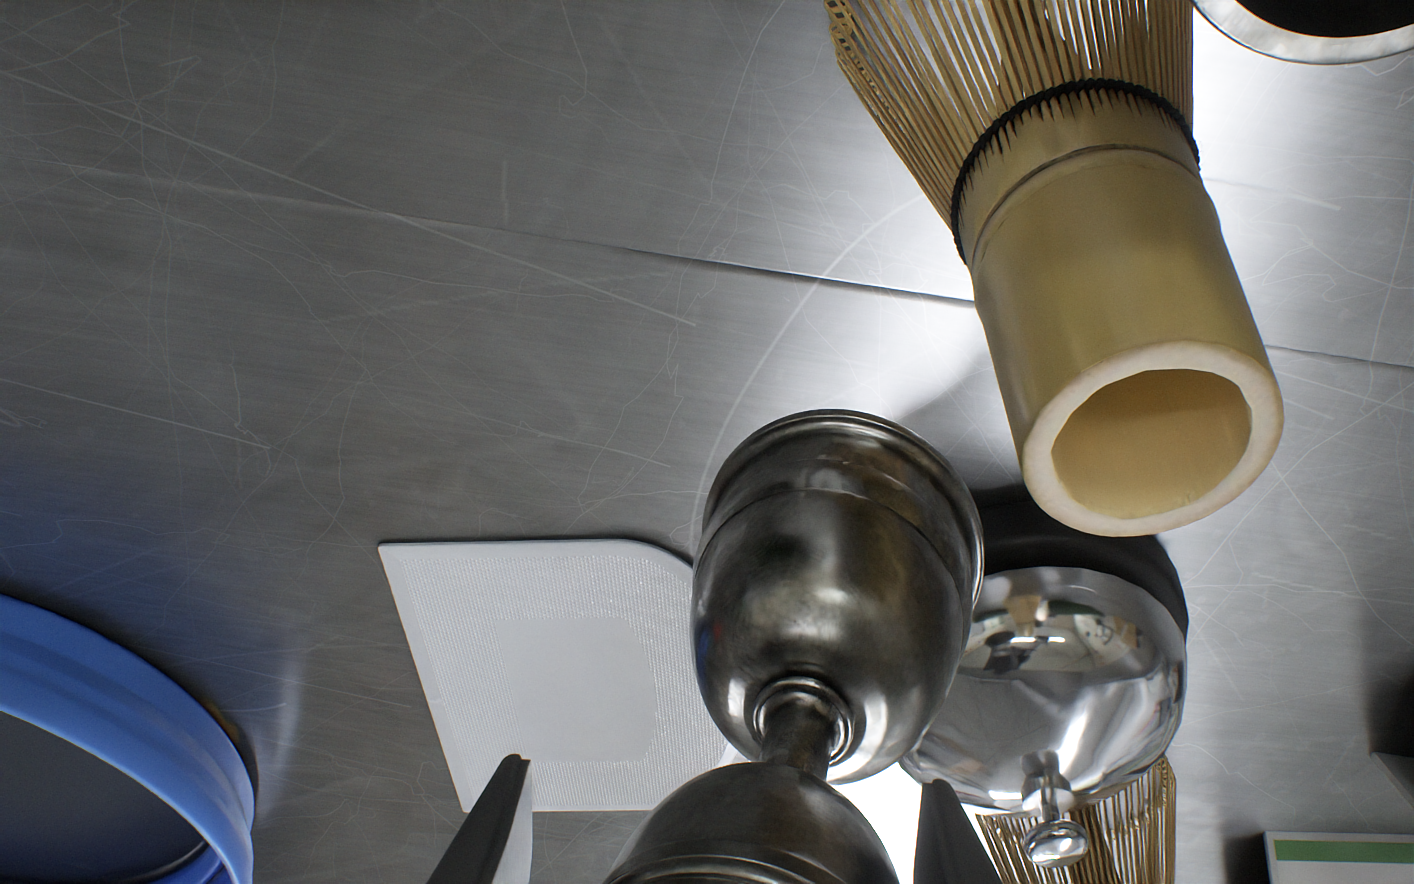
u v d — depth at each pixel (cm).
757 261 25.3
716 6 21.7
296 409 28.2
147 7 21.8
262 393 27.9
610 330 26.5
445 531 30.9
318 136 23.5
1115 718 28.4
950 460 29.0
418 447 28.9
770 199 24.3
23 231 25.0
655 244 25.0
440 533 30.9
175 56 22.4
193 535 31.1
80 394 27.9
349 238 25.0
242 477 29.7
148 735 32.8
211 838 34.1
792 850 11.9
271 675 35.0
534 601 32.3
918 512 17.0
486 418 28.3
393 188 24.2
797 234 24.8
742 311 26.1
